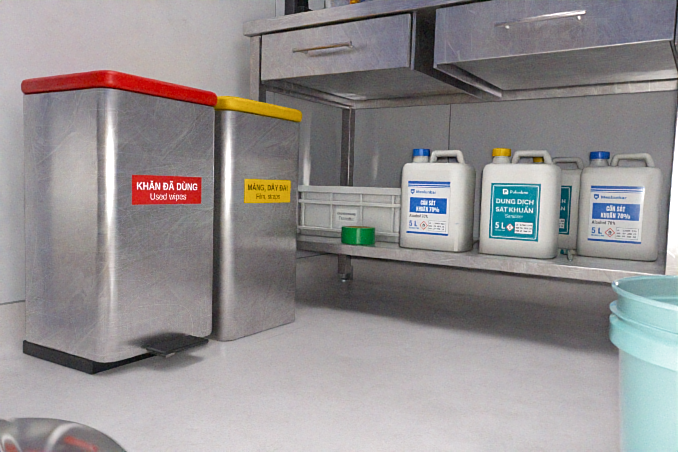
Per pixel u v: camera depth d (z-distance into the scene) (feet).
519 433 3.080
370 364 4.172
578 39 4.298
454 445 2.910
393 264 7.739
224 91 6.112
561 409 3.439
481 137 7.021
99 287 3.697
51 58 4.521
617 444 2.996
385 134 7.726
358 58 5.312
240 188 4.639
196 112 4.196
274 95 6.816
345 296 6.683
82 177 3.735
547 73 5.452
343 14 5.332
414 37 5.066
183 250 4.172
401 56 5.077
